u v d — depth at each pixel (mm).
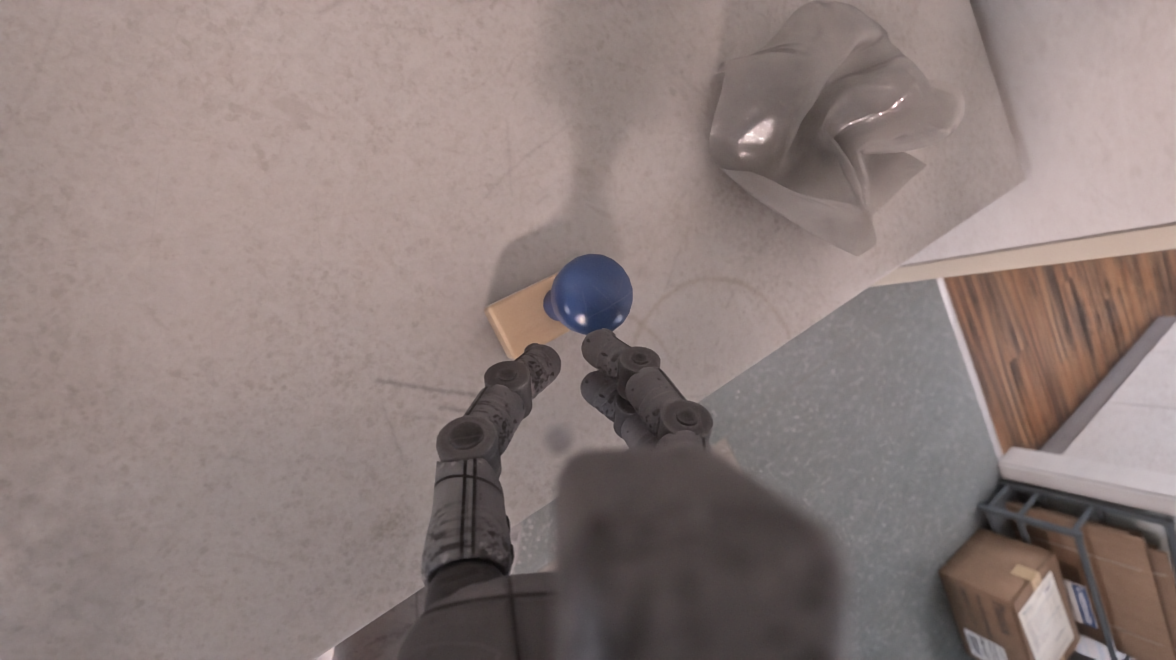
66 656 146
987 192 328
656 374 115
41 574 145
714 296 241
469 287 195
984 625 1572
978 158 325
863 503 1518
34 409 145
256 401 167
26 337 144
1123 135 307
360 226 181
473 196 197
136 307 155
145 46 157
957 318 1713
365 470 180
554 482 207
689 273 235
